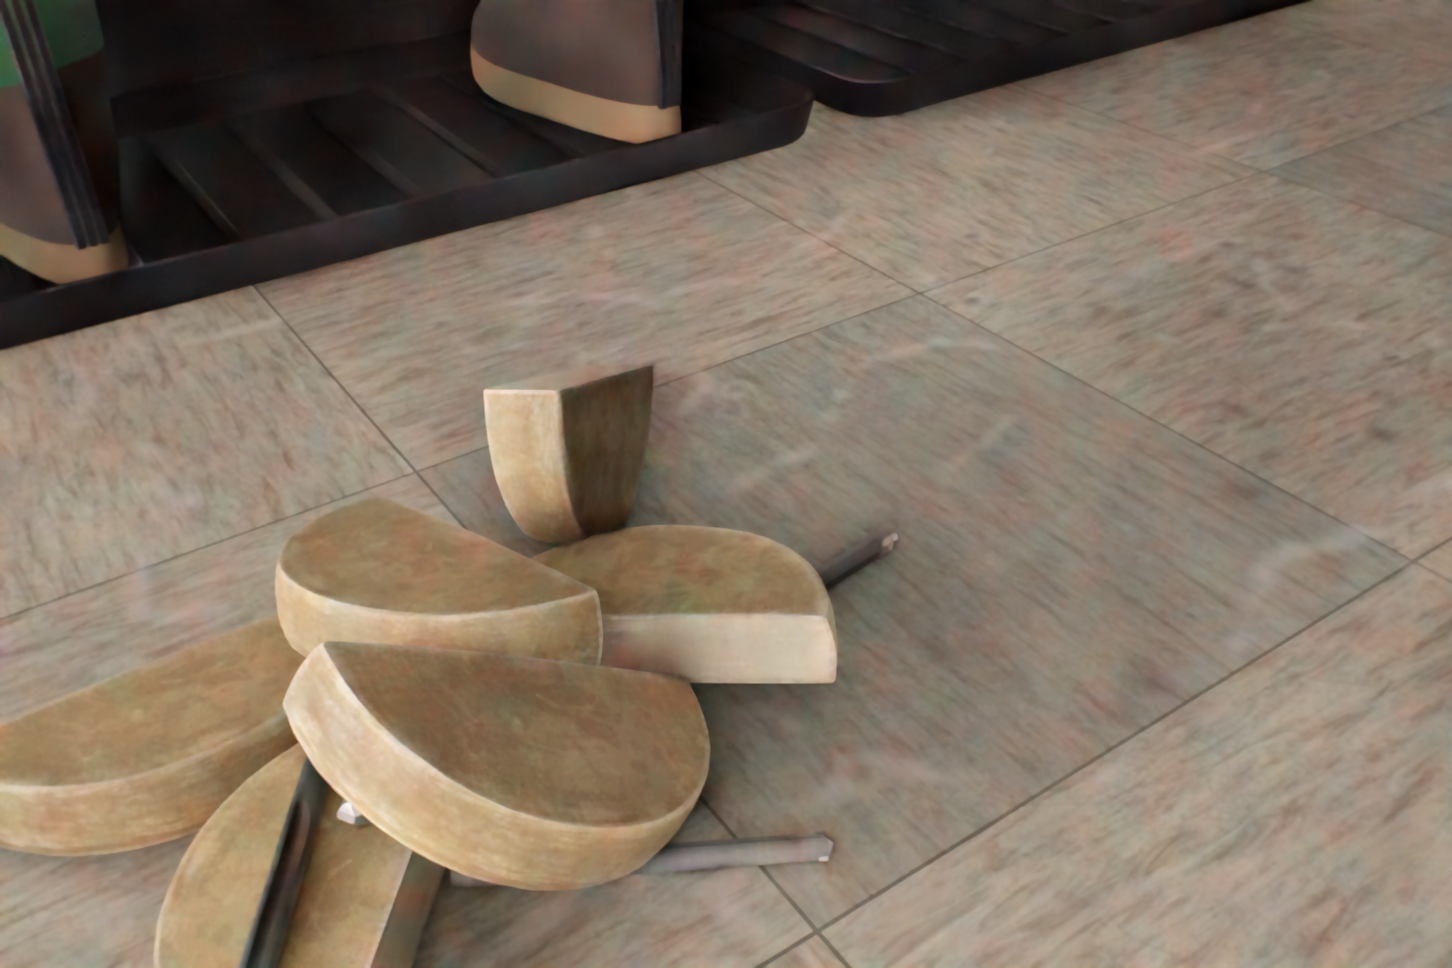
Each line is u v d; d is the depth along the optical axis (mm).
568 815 358
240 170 916
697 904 401
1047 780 440
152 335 720
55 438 633
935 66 1079
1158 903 398
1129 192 858
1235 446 606
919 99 991
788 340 700
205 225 837
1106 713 465
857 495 580
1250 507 566
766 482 589
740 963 384
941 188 870
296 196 874
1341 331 695
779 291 749
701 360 684
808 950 387
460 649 408
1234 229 806
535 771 365
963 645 497
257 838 385
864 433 622
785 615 446
